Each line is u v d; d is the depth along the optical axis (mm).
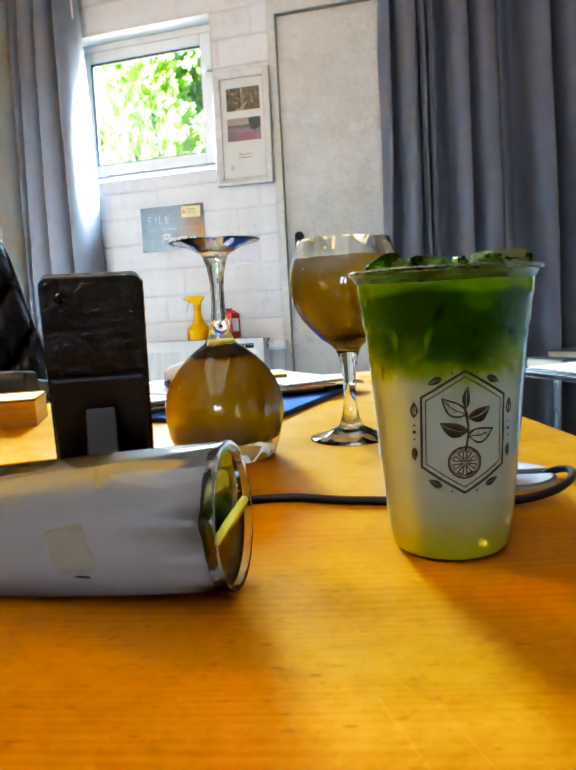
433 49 2547
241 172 3013
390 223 2693
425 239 2780
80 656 258
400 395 324
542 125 2489
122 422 534
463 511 323
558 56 2472
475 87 2556
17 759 197
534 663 235
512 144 2629
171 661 252
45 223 3121
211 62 2991
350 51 2840
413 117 2593
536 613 273
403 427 327
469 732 200
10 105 3096
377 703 218
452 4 2513
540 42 2446
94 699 228
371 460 557
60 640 272
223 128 3007
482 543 329
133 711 220
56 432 524
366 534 380
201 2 2972
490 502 325
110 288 508
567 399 2622
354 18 2818
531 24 2463
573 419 2608
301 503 447
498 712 208
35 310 3184
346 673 237
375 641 258
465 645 251
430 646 252
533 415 2709
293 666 244
